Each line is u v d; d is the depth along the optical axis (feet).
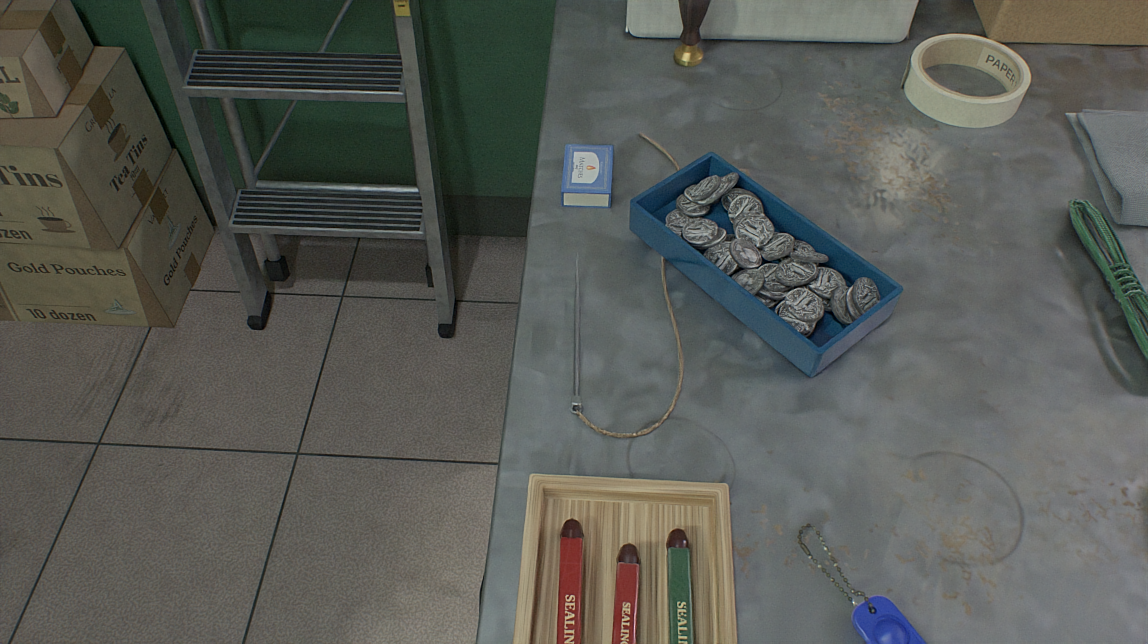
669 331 1.885
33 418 4.975
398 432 4.876
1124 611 1.499
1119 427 1.720
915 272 1.975
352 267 5.636
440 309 5.129
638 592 1.482
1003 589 1.526
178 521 4.569
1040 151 2.214
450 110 4.995
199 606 4.290
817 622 1.497
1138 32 2.437
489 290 5.497
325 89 4.168
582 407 1.761
